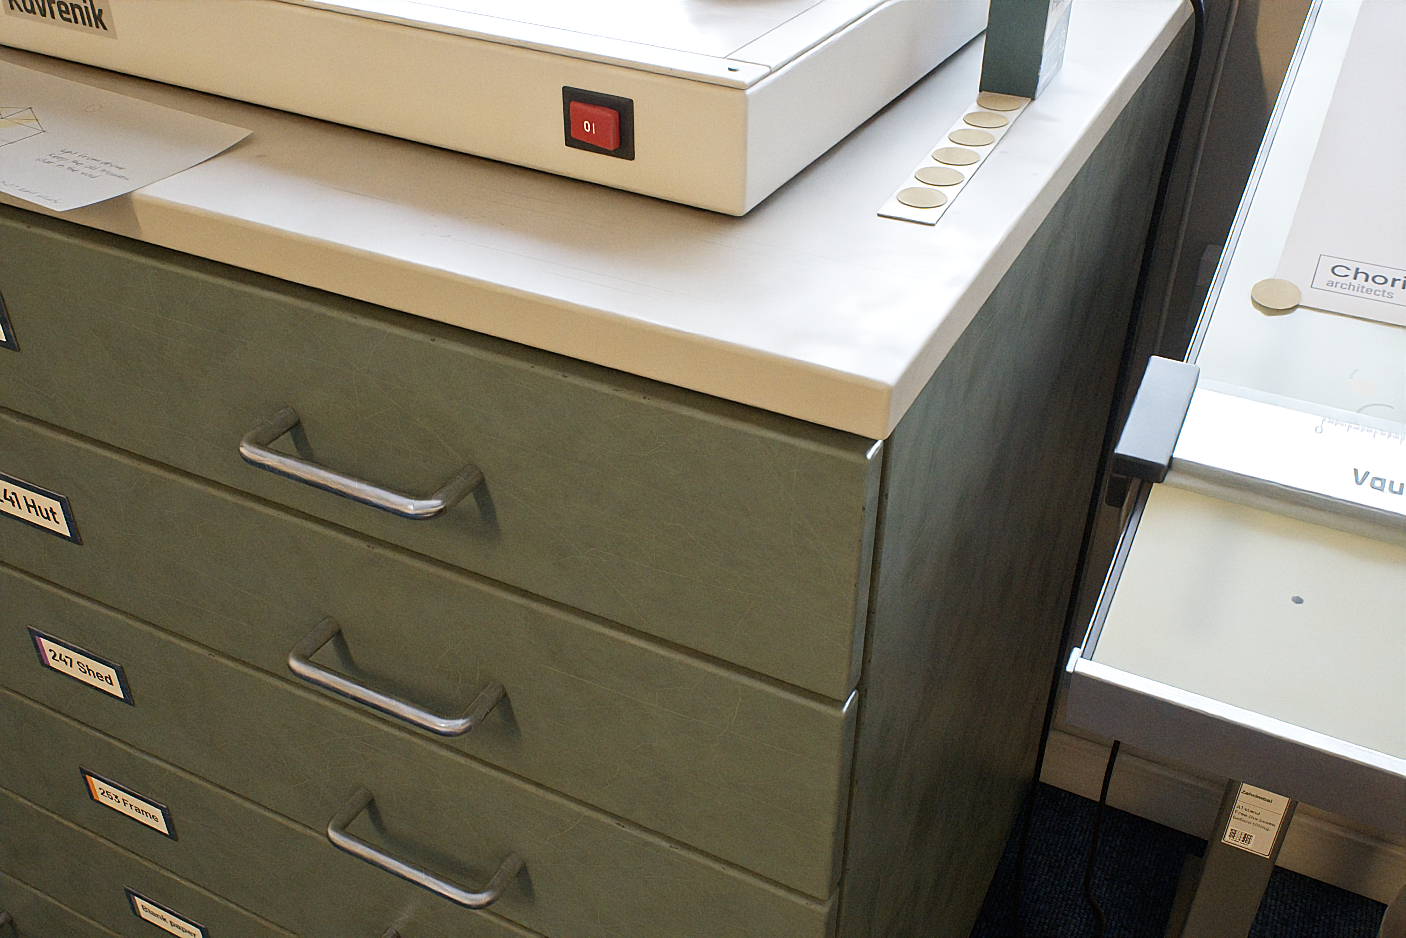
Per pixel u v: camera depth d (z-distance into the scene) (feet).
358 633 2.193
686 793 2.007
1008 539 2.600
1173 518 1.787
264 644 2.345
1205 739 1.578
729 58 1.757
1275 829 2.835
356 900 2.680
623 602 1.854
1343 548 1.724
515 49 1.833
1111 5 2.685
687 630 1.822
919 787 2.420
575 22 1.885
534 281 1.664
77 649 2.671
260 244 1.813
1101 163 2.418
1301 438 1.804
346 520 2.051
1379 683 1.590
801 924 2.041
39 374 2.238
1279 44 3.301
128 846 3.064
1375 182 2.195
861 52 1.984
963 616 2.363
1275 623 1.661
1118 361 3.502
